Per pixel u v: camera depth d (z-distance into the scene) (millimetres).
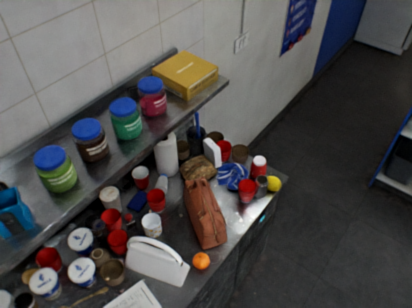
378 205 2811
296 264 2467
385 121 3482
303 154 3168
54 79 1206
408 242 2593
